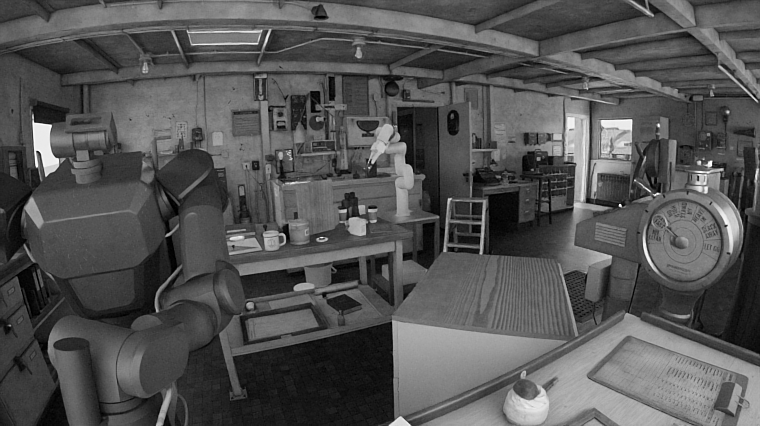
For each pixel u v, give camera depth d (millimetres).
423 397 1195
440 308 1212
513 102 5971
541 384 606
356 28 2295
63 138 453
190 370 1952
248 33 2571
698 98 4771
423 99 5169
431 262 4007
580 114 6887
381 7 2254
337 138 4690
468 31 2622
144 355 262
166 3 1682
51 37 1441
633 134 5762
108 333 264
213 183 659
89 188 494
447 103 5364
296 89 4340
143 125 3582
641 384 543
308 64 3700
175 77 3658
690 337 649
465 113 4697
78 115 466
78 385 211
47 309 1573
